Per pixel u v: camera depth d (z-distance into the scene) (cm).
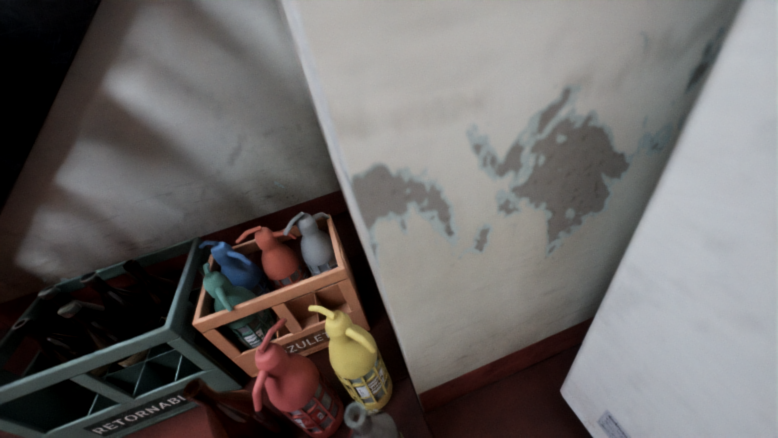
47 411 65.3
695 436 31.6
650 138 34.1
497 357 57.1
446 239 33.2
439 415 61.8
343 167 30.0
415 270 34.6
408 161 25.9
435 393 57.9
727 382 26.5
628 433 41.8
